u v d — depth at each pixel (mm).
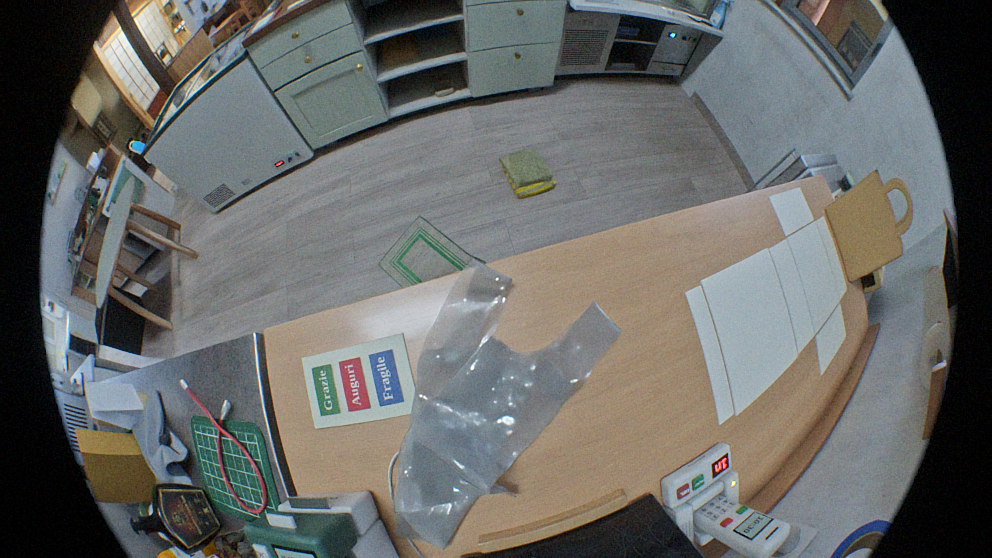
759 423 282
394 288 1265
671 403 301
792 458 247
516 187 1377
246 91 833
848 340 306
